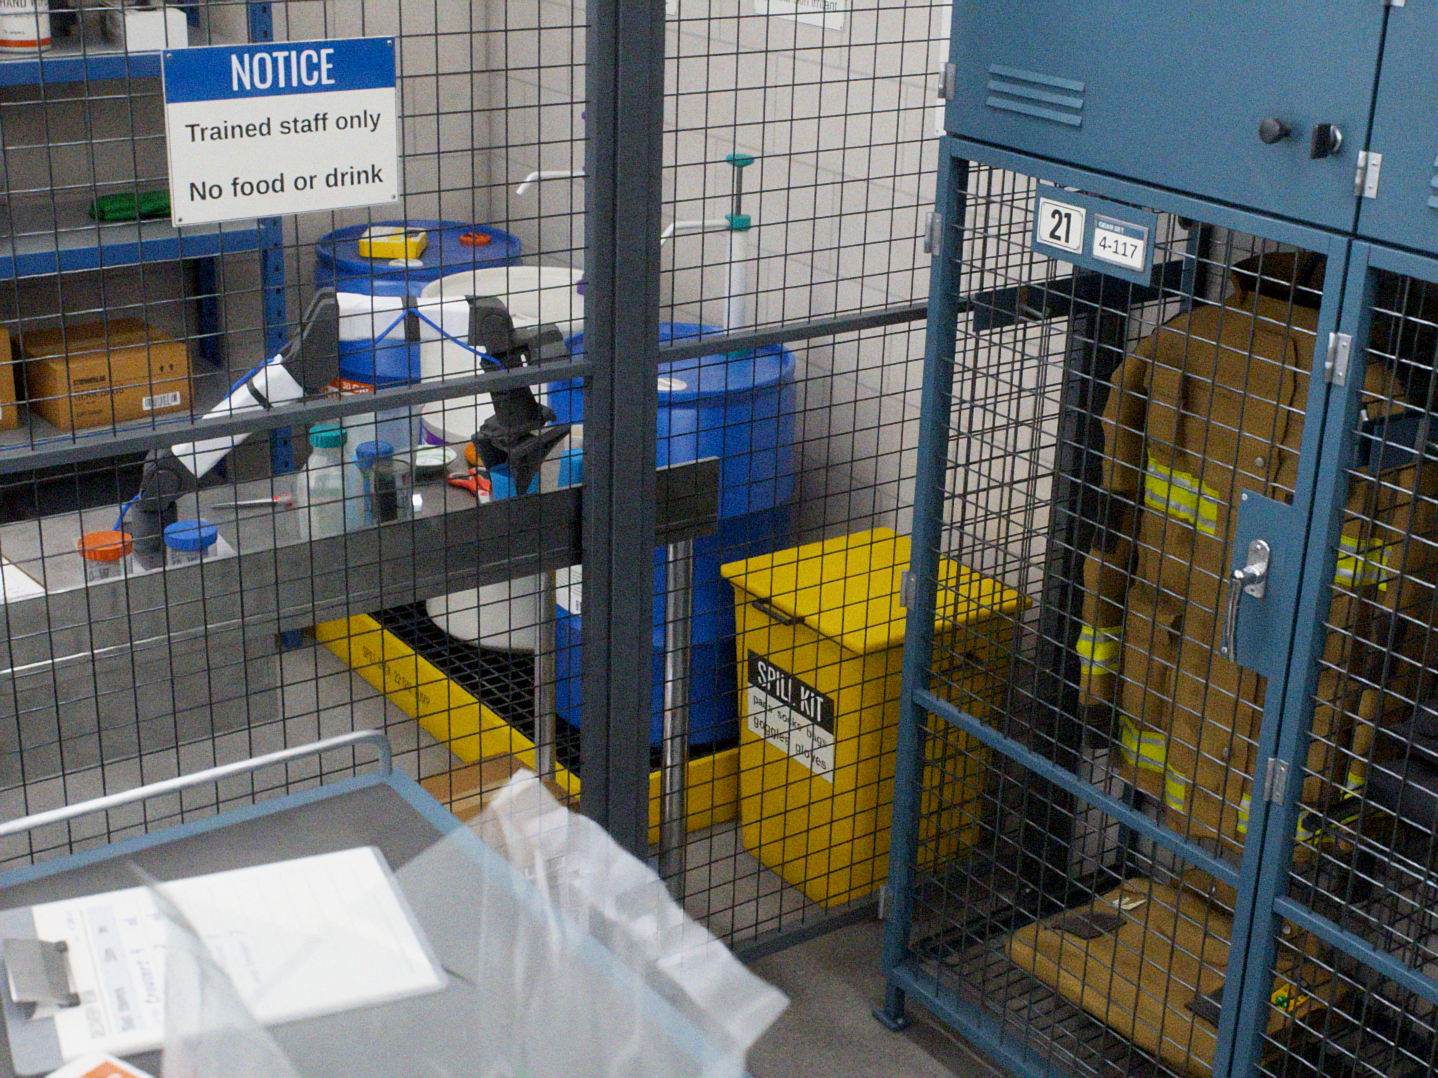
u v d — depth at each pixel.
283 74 2.451
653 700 3.945
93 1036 1.492
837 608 3.302
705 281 4.464
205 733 2.760
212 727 2.694
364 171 2.552
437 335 2.847
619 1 2.685
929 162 3.786
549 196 4.947
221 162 2.440
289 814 1.814
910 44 3.769
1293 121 2.374
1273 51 2.379
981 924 3.446
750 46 4.172
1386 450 2.481
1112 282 3.161
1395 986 3.238
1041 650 3.354
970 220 3.724
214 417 2.571
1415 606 2.653
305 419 2.618
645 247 2.829
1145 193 2.577
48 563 2.857
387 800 1.844
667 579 3.179
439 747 4.305
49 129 4.488
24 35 4.041
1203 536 3.022
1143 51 2.542
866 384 4.065
